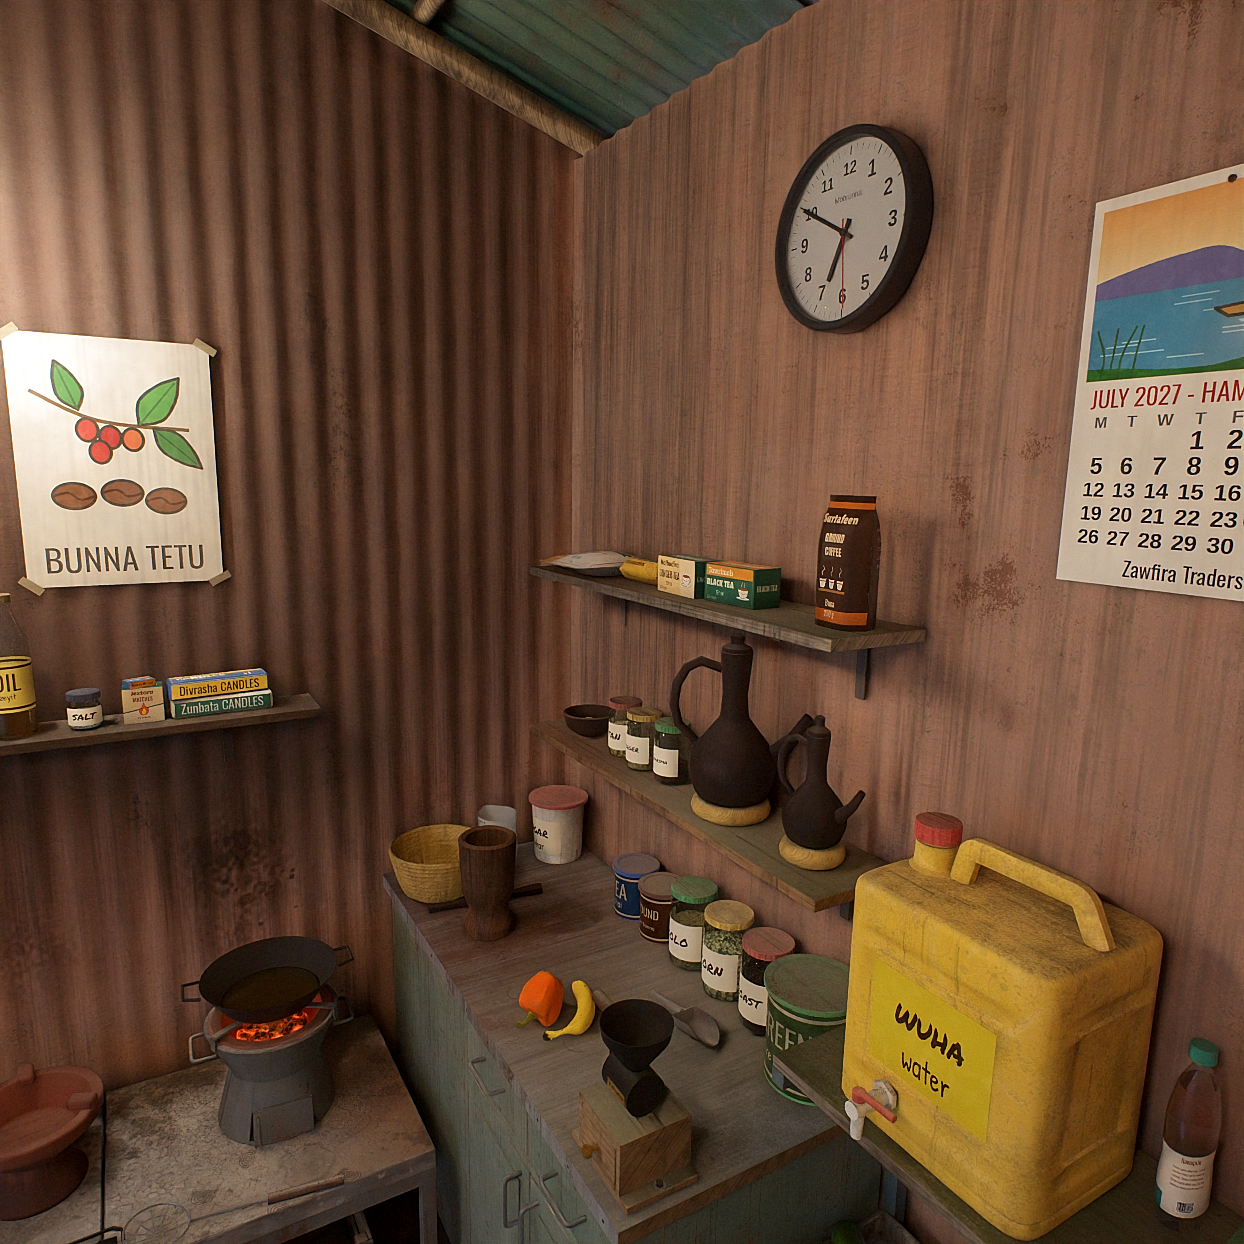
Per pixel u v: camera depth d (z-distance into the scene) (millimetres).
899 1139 1066
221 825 1984
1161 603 1012
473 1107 1752
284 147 1830
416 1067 2127
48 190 1636
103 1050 1933
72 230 1668
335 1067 2032
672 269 1819
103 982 1914
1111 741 1078
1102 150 1036
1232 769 965
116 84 1668
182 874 1962
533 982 1608
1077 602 1098
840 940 1526
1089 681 1096
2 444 1667
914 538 1323
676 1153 1255
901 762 1381
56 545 1730
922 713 1328
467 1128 1798
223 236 1794
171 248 1757
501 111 2043
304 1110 1816
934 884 1081
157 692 1775
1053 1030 889
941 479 1265
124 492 1775
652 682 2028
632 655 2094
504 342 2140
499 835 1952
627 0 1706
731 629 1745
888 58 1295
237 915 2032
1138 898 1067
